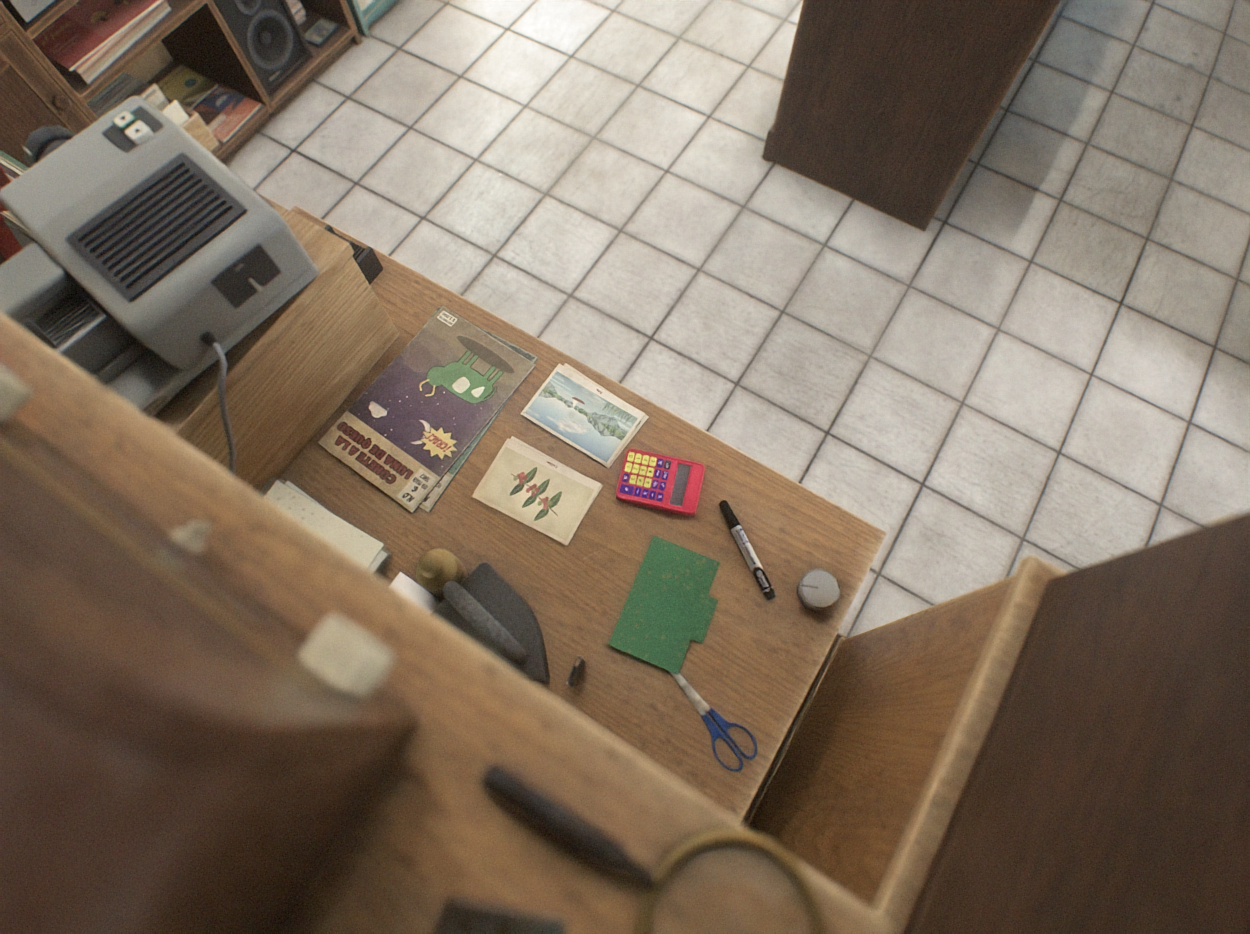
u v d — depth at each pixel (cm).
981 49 152.0
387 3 236.9
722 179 211.3
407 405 91.7
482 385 92.6
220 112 216.4
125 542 29.0
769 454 178.1
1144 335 189.4
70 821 15.7
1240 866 26.7
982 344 189.0
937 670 66.4
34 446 37.1
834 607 81.9
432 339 95.4
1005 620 56.2
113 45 171.7
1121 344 188.4
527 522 86.0
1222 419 179.8
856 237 202.6
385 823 34.3
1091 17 236.3
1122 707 39.3
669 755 76.3
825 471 176.2
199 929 22.6
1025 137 216.2
